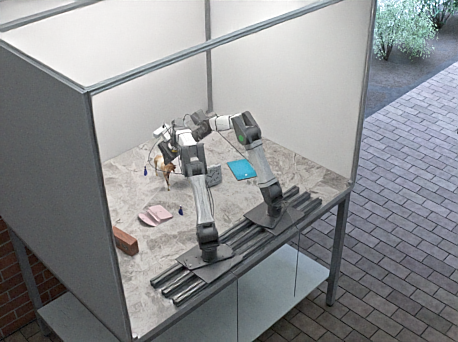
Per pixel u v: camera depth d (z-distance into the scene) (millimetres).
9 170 2118
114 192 2676
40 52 2375
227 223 2484
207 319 2831
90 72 2613
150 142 3052
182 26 2921
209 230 2175
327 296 3164
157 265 2264
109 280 1780
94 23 2520
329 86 2608
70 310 2867
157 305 2083
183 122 2524
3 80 1776
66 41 2450
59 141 1616
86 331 2752
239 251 2333
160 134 2533
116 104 2806
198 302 2139
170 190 2689
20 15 2235
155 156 2936
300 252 3246
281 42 2713
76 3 1952
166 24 2836
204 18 3012
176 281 2150
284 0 2589
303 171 2815
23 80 1643
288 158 2914
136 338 1943
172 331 2763
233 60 3017
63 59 2476
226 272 2222
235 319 2830
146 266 2258
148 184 2730
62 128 1561
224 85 3155
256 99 3011
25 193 2078
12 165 2062
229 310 2882
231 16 2889
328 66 2564
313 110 2744
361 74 2447
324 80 2616
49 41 2386
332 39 2483
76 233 1827
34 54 2357
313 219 2583
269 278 3074
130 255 2305
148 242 2380
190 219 2508
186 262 2213
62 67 2488
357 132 2574
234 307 2899
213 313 2865
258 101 3006
